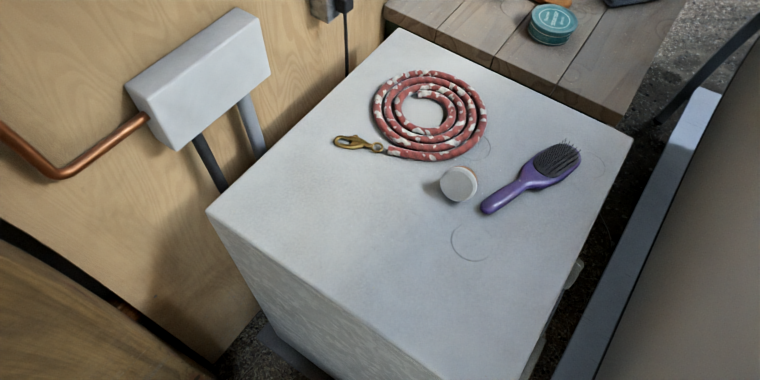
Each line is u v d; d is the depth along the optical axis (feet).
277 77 2.975
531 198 2.586
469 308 2.222
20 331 1.767
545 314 2.224
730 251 2.044
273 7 2.595
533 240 2.441
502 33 3.536
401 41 3.261
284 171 2.608
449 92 2.940
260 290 3.263
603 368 2.551
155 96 1.999
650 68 7.591
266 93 2.963
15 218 1.940
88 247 2.347
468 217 2.499
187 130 2.281
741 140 2.810
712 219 2.425
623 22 3.680
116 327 2.232
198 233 3.138
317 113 2.857
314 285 2.251
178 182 2.682
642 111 7.049
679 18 8.342
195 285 3.471
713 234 2.299
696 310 1.985
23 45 1.634
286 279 2.476
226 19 2.281
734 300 1.790
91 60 1.842
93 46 1.820
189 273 3.309
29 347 1.848
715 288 1.959
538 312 2.228
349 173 2.621
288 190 2.539
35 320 1.791
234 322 4.487
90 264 2.422
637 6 3.802
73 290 1.973
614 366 2.424
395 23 3.733
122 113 2.097
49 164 1.832
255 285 3.233
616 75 3.338
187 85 2.125
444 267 2.332
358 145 2.698
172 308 3.360
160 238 2.812
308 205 2.493
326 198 2.522
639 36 3.593
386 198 2.541
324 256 2.334
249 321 4.816
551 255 2.398
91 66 1.855
